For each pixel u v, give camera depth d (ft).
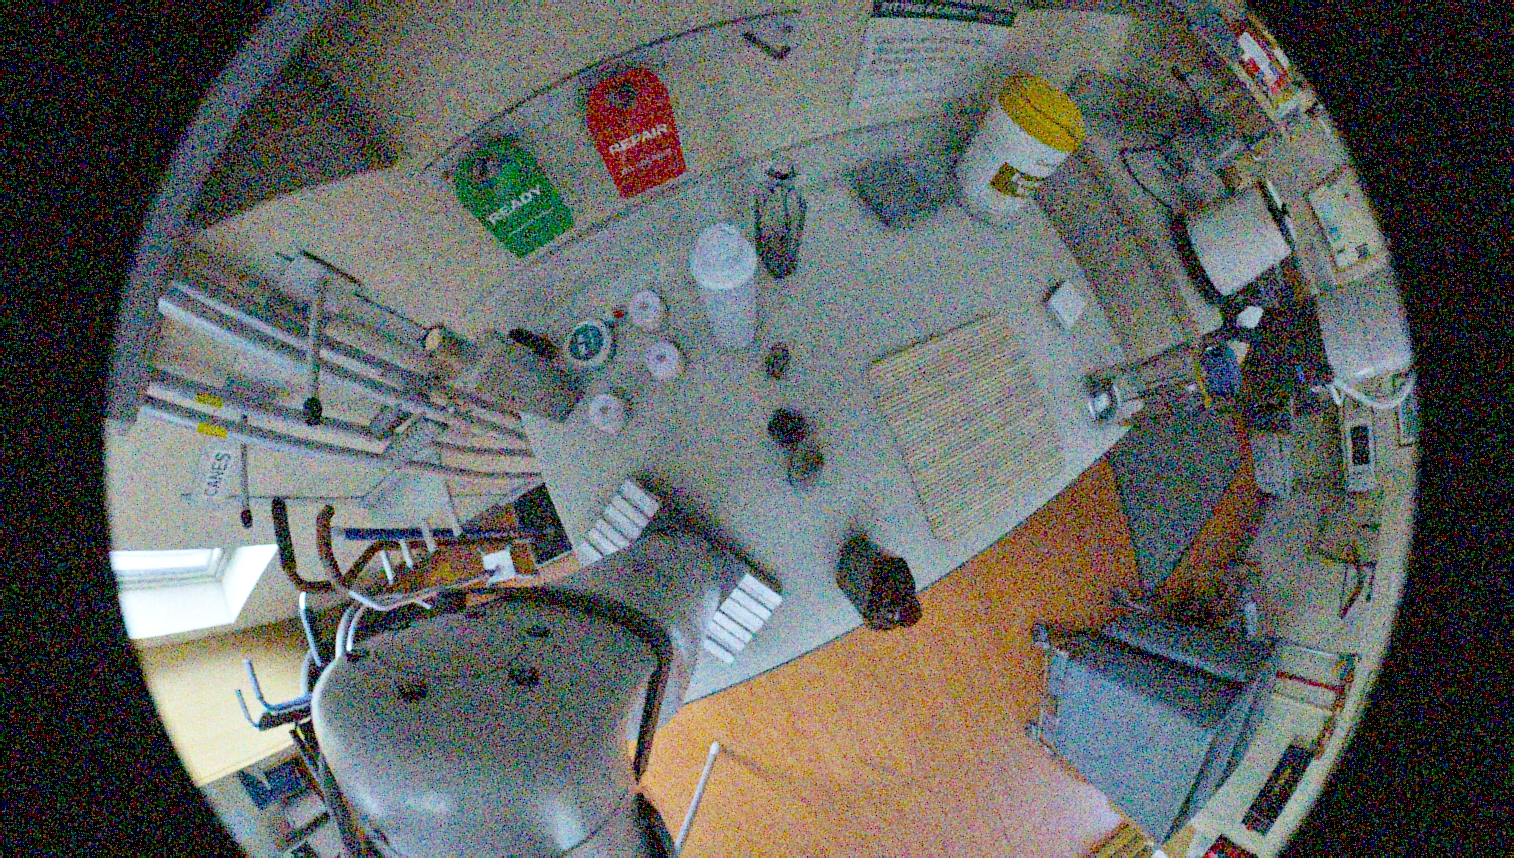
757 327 1.294
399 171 0.521
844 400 1.328
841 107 1.059
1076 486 3.980
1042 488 1.302
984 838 3.485
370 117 0.340
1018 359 1.331
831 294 1.362
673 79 0.736
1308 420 2.514
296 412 0.737
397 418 1.152
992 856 3.422
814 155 1.223
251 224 0.244
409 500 1.831
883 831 3.560
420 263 0.820
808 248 1.379
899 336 1.349
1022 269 1.384
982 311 1.362
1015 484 1.289
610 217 1.151
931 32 0.740
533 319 1.354
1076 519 3.944
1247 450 4.034
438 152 0.559
